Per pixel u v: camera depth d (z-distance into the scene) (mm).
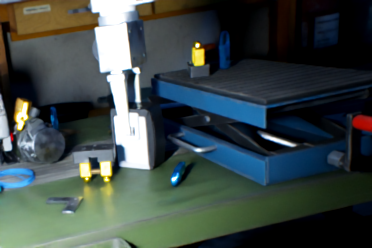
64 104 2922
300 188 830
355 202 863
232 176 898
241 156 886
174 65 3236
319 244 1699
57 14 2390
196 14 3187
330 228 1724
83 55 3074
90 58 3089
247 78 980
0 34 2364
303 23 2937
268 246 1659
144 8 2486
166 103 1279
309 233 1708
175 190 870
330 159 844
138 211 808
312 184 834
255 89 883
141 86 3217
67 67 3068
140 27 961
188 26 3194
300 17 2933
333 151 847
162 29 3157
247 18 3279
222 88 927
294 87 853
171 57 3218
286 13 2718
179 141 1011
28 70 3014
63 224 798
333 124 945
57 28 2406
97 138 1240
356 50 3143
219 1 2572
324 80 870
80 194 908
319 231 1713
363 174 853
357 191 859
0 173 1052
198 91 981
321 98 866
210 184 876
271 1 3048
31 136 1037
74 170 1034
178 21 3170
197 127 1203
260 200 818
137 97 1006
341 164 824
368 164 874
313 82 867
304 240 1681
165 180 920
